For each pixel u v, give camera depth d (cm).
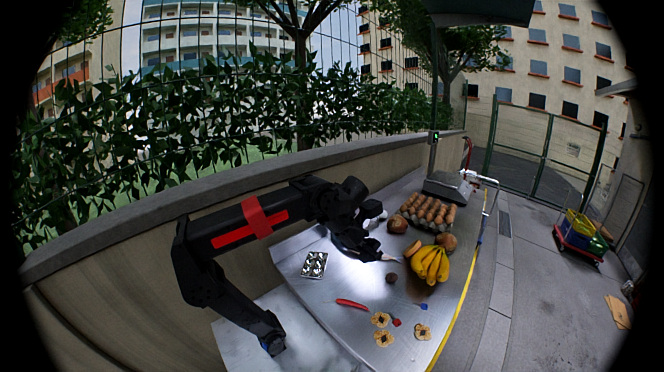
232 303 24.3
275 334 33.2
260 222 23.6
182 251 16.0
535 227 173.9
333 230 35.7
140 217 29.2
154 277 34.4
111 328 21.0
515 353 56.8
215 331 40.4
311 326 46.1
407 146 120.0
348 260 63.2
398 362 29.6
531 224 182.6
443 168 230.0
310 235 70.6
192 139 60.4
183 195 38.6
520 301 91.0
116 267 24.9
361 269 58.8
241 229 22.3
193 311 45.5
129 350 24.8
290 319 48.1
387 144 97.5
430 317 39.0
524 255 135.4
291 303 53.7
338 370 33.6
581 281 66.5
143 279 31.6
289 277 56.3
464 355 73.0
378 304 45.6
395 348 33.0
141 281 31.1
